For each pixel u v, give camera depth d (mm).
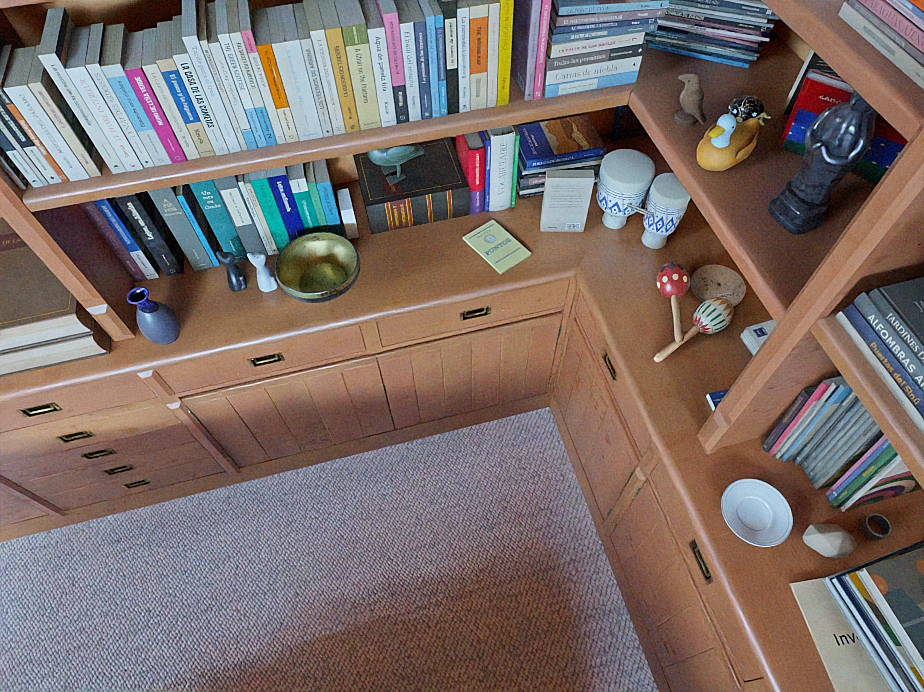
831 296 776
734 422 1081
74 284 1193
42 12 1143
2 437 1451
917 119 613
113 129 999
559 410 2001
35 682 1670
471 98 1132
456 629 1732
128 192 1069
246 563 1840
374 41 992
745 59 1216
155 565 1840
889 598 947
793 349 879
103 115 976
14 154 991
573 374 1759
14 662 1698
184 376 1443
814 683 979
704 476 1175
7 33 1123
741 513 1128
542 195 1613
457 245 1517
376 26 980
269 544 1871
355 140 1109
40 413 1418
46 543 1881
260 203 1370
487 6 997
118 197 1261
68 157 1019
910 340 704
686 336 1323
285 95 1031
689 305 1405
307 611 1763
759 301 1409
